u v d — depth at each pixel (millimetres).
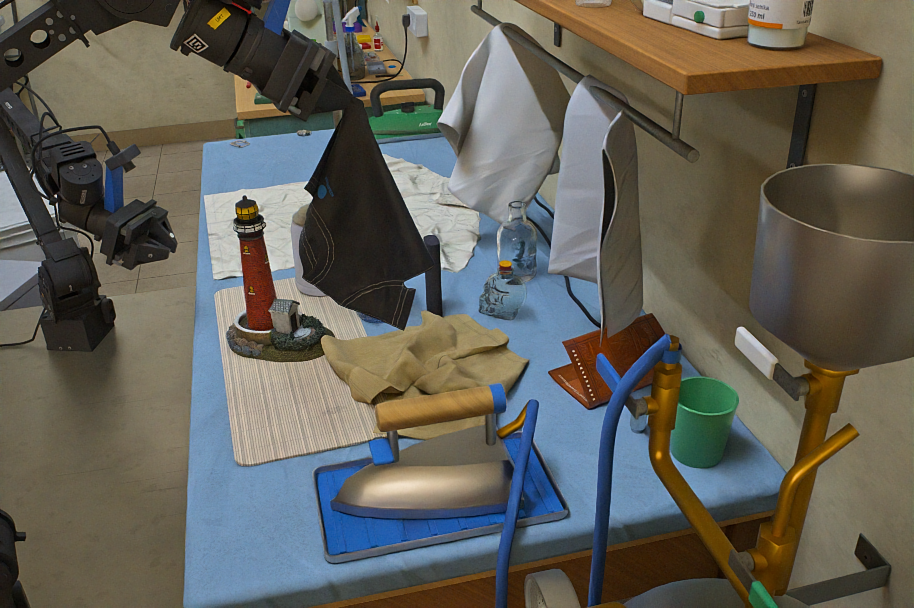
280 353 1214
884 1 743
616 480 981
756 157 981
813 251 510
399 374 1147
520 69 1367
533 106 1392
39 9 710
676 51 783
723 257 1088
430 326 1228
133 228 1175
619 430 1062
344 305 950
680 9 861
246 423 1090
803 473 530
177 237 3594
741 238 1039
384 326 1300
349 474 995
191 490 988
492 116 1389
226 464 1026
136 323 1616
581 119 1056
